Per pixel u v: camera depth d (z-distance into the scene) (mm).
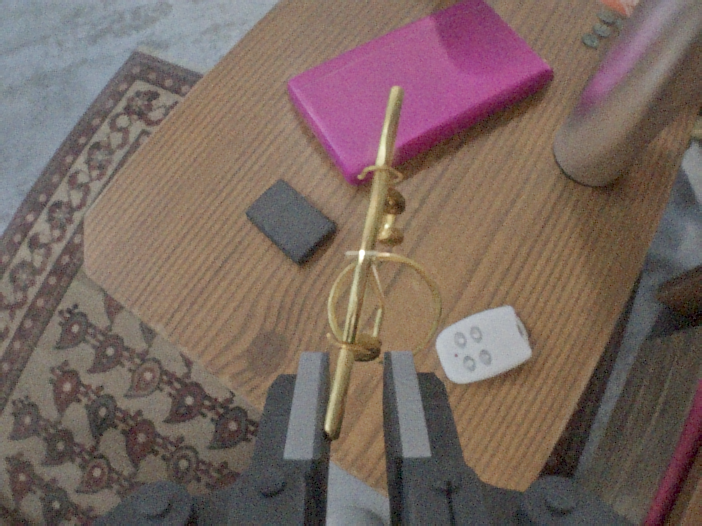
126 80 1210
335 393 91
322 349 325
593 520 67
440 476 76
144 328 1012
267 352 325
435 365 321
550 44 401
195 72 1210
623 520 66
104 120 1173
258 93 387
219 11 1282
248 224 353
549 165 364
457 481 75
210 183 363
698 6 183
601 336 325
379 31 405
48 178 1127
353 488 903
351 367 93
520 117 378
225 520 75
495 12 382
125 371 985
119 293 338
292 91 363
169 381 979
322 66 366
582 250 344
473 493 74
